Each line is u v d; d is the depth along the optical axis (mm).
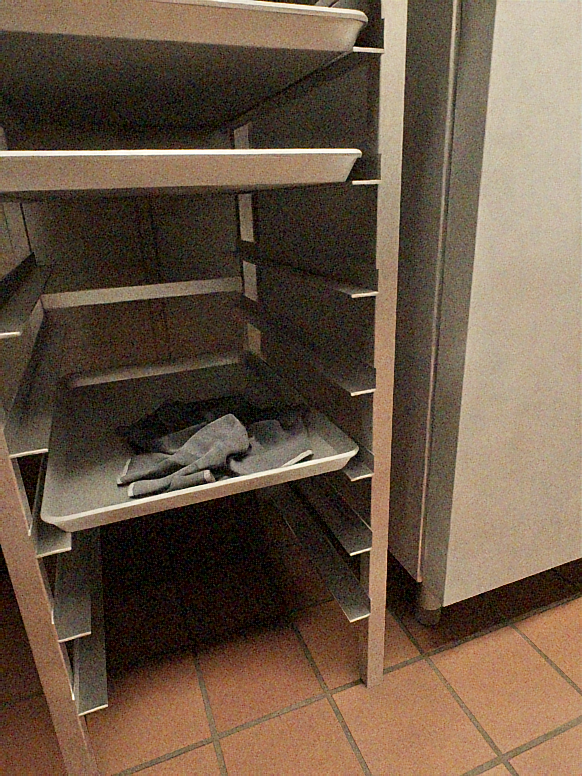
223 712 661
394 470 696
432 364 577
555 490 647
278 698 677
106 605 846
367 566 618
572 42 451
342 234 727
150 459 574
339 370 582
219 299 1135
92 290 858
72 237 990
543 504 647
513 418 577
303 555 946
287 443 618
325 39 408
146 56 410
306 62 447
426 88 508
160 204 1028
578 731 621
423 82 511
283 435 625
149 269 1061
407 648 743
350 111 652
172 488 503
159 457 570
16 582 456
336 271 564
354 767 591
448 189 512
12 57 398
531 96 454
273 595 853
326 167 443
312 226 820
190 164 401
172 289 905
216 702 675
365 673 681
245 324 972
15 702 686
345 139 676
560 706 651
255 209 1100
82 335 1055
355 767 591
